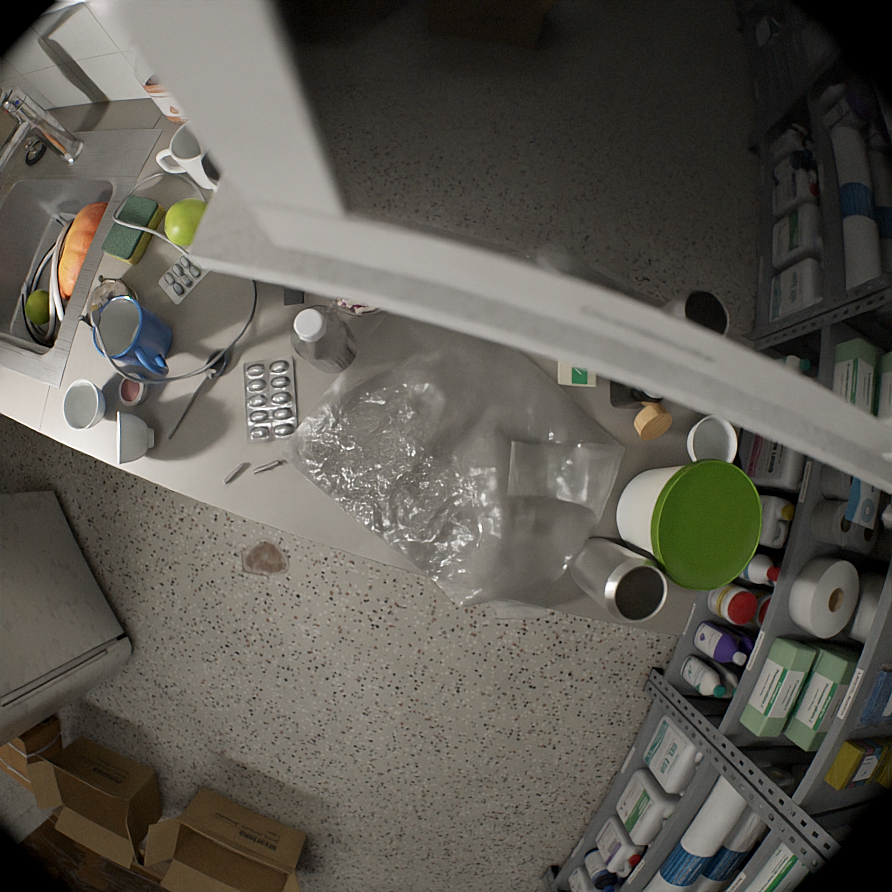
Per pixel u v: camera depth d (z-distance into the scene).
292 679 1.518
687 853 0.881
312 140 0.124
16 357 0.647
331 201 0.163
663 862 0.971
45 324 0.811
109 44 0.486
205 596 1.530
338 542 0.634
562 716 1.503
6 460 1.555
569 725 1.502
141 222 0.619
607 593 0.474
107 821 1.302
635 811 1.221
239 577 1.531
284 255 0.240
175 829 1.267
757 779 0.773
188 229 0.594
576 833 1.483
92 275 0.649
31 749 1.279
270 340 0.643
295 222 0.190
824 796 0.604
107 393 0.644
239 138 0.127
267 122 0.116
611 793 1.374
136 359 0.585
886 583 0.645
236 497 0.637
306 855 1.491
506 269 0.184
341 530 0.634
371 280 0.239
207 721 1.515
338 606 1.524
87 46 0.480
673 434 0.633
